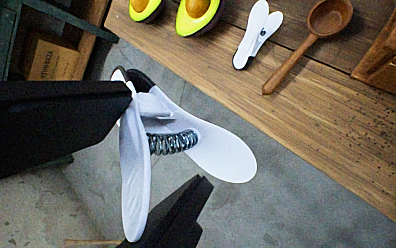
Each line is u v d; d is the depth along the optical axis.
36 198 1.776
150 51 0.371
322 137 0.222
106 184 1.734
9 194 1.685
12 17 1.085
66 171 2.136
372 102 0.198
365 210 0.778
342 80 0.212
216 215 1.144
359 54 0.204
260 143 1.006
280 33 0.246
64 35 1.740
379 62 0.158
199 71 0.312
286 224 0.938
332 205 0.838
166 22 0.349
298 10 0.235
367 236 0.773
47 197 1.836
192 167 1.235
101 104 0.057
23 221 1.564
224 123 1.115
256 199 1.017
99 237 1.761
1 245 1.352
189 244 0.051
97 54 1.801
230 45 0.283
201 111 1.197
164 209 0.053
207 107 1.174
